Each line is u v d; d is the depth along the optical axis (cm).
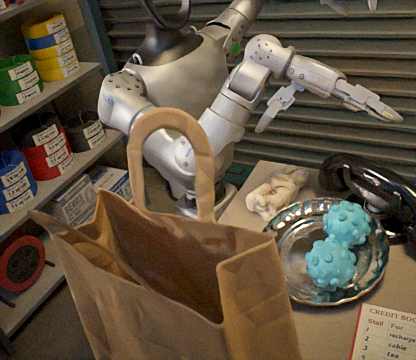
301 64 62.2
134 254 48.9
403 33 144.2
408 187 56.3
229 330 30.1
